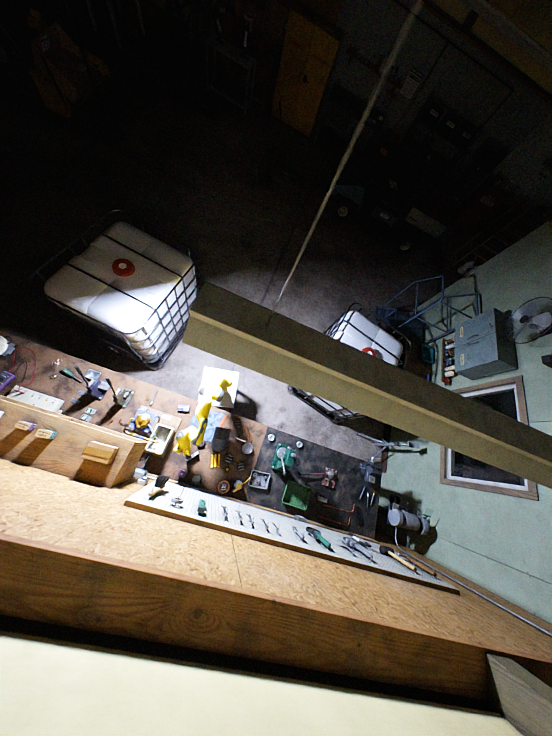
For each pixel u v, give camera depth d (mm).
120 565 728
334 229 5284
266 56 5068
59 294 2148
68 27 4832
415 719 730
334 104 5340
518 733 808
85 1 4966
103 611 685
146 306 2336
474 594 1731
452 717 783
